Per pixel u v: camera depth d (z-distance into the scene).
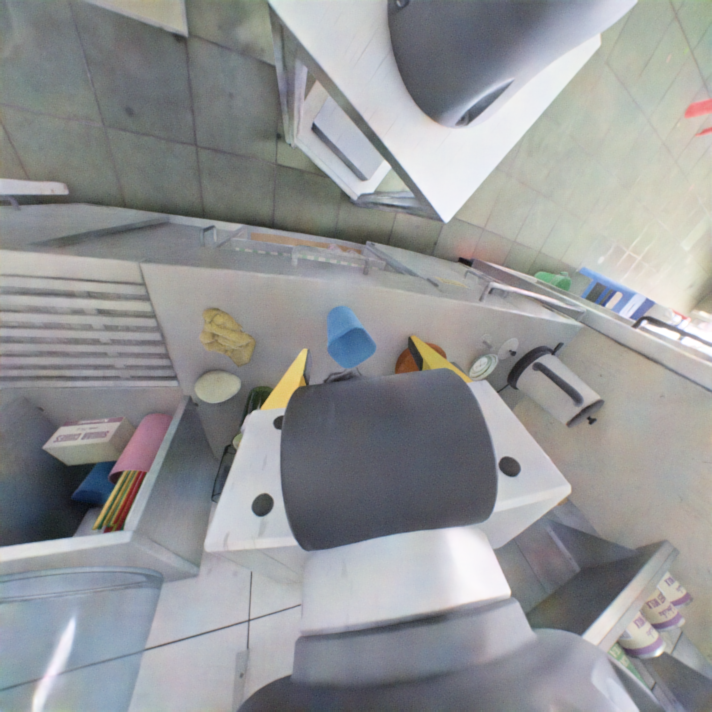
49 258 0.221
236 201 0.856
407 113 0.284
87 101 0.562
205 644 0.330
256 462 0.066
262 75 0.646
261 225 0.941
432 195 0.367
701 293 2.715
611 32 0.772
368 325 0.423
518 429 0.068
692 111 1.042
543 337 0.621
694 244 1.919
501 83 0.218
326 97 0.636
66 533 0.363
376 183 0.848
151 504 0.262
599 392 0.646
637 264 1.851
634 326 0.577
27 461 0.306
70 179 0.653
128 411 0.385
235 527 0.051
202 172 0.763
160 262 0.269
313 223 0.998
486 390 0.085
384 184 0.970
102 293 0.303
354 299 0.382
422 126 0.299
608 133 1.045
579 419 0.526
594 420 0.522
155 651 0.308
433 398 0.055
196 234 0.652
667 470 0.493
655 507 0.508
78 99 0.554
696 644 0.417
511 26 0.161
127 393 0.362
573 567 0.556
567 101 0.908
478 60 0.199
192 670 0.303
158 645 0.315
